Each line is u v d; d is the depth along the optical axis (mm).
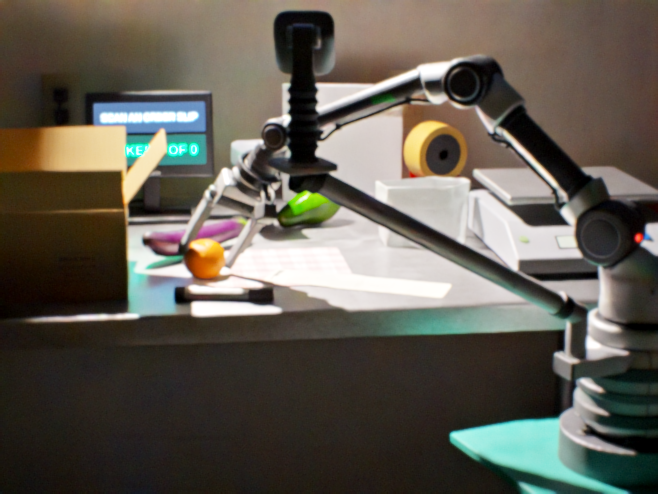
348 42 2509
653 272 1603
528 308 1871
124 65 2461
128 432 2642
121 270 1856
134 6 2437
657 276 1602
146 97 2298
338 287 1928
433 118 2570
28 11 2412
